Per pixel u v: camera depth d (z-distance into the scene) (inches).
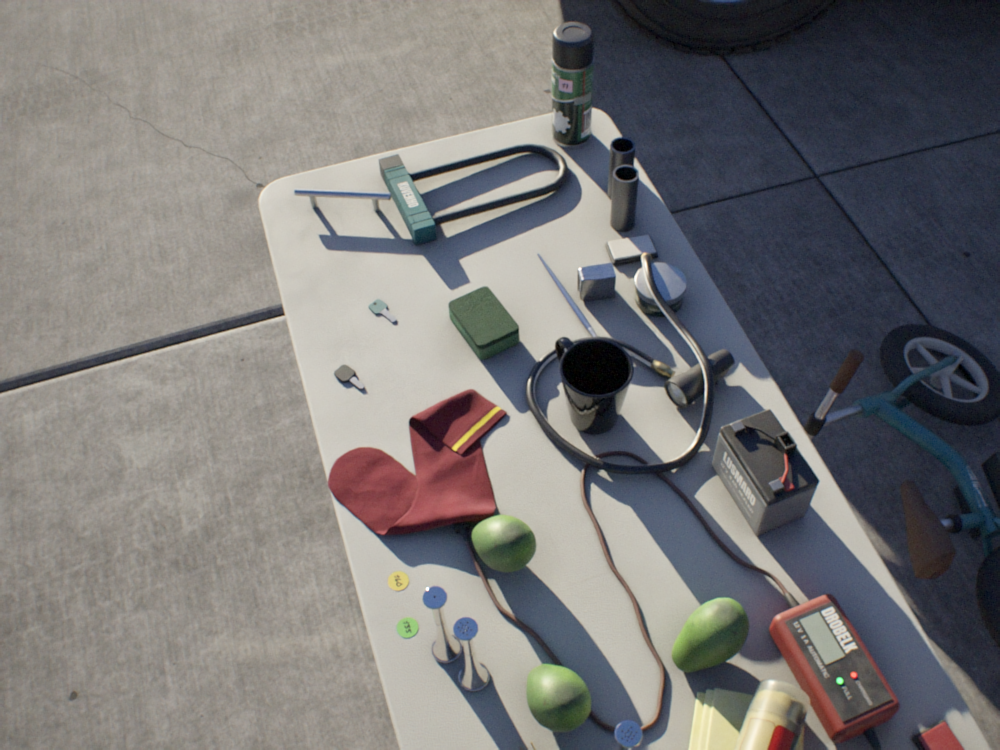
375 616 44.65
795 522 46.96
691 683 42.37
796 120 109.85
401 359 53.56
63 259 99.77
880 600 44.38
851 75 114.78
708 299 55.58
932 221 99.78
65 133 112.34
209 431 86.34
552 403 51.55
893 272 96.16
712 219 100.55
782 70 115.52
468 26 122.35
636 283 54.41
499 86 114.70
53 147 110.87
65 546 79.68
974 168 104.60
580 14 123.36
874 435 84.28
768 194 102.62
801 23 113.43
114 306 95.59
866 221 99.94
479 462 49.39
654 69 116.02
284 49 120.66
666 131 109.07
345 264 57.94
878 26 120.91
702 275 56.69
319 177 62.63
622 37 120.11
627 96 112.99
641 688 42.31
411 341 54.30
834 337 90.89
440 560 46.28
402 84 115.47
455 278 57.03
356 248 58.71
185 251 99.85
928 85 113.51
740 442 45.78
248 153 108.80
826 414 75.42
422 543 46.84
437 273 57.30
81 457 84.97
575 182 61.67
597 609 44.60
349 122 111.48
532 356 53.45
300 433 85.98
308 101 114.10
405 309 55.71
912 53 117.39
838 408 86.08
